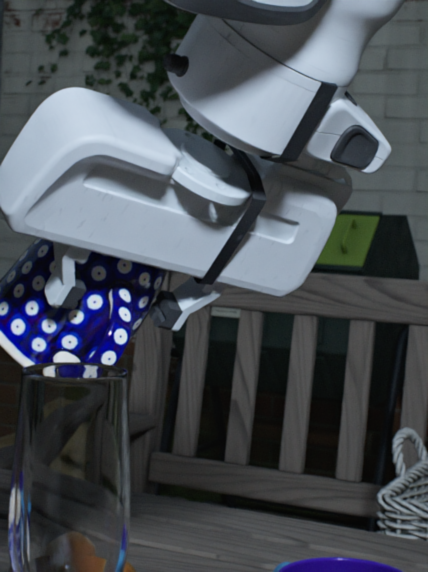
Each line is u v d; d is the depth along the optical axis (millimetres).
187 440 2043
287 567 778
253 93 596
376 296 1929
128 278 698
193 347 2064
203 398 4004
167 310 709
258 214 659
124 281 696
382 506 1438
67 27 4226
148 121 639
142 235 651
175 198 648
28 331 697
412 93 3676
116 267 694
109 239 644
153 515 1120
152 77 4018
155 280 712
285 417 1973
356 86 3756
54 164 596
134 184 631
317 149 634
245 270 697
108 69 4154
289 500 1941
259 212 658
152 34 4007
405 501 1418
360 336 1938
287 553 1019
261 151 629
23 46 4311
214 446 3597
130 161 606
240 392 2014
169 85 4015
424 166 3663
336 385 3132
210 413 3992
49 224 623
